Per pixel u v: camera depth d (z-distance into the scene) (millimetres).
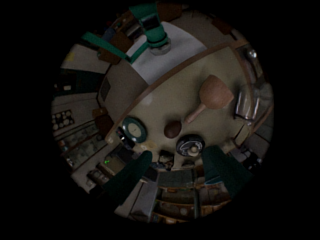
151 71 351
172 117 224
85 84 837
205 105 140
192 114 176
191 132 225
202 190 501
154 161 351
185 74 169
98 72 945
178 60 293
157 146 288
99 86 1369
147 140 291
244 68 82
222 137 197
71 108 624
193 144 208
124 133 311
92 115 1224
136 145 331
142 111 245
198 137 199
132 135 302
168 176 1098
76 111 775
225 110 165
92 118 1251
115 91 1324
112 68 1138
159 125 246
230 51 81
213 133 203
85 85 857
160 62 320
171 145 267
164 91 202
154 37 166
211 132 204
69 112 543
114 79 1225
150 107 231
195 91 178
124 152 308
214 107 116
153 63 330
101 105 1679
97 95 1556
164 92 203
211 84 100
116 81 1229
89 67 613
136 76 1090
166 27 198
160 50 255
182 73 170
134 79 1119
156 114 234
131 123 275
